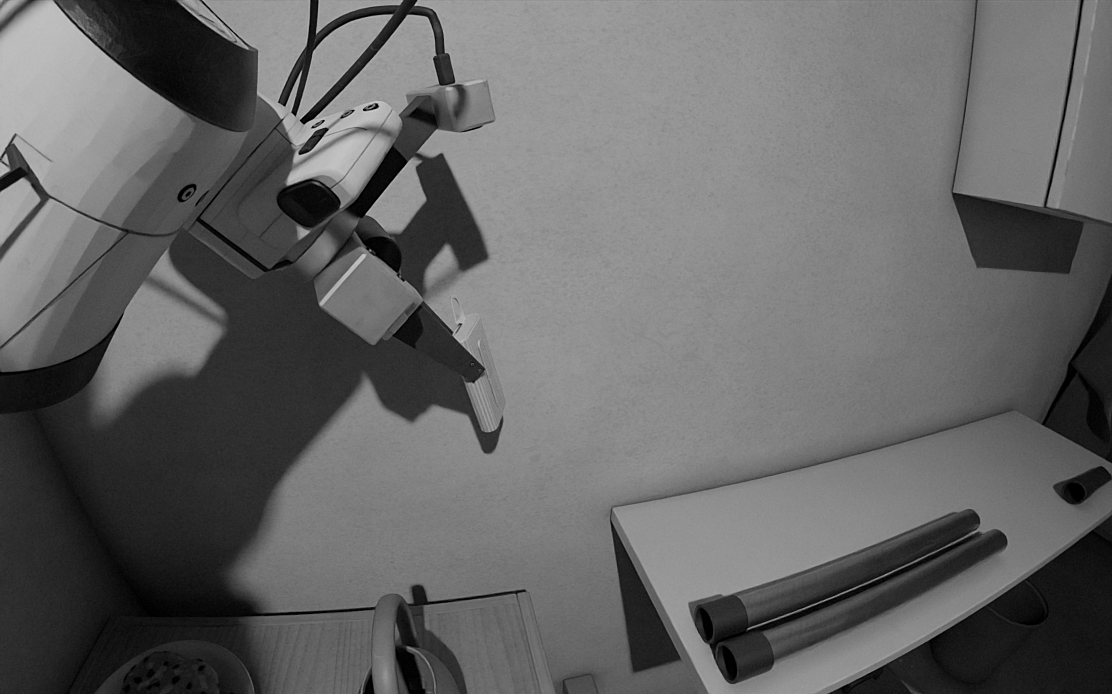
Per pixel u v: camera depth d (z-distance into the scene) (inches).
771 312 20.13
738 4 14.26
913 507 20.95
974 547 16.28
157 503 17.37
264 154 7.64
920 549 17.00
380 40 7.31
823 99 16.43
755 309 19.86
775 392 22.16
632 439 21.25
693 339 19.77
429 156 14.64
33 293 4.17
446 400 18.44
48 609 13.24
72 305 4.72
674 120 15.76
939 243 20.94
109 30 3.28
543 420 19.78
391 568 21.50
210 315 14.97
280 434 17.45
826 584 15.83
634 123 15.54
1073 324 28.53
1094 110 12.75
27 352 4.52
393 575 21.72
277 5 11.49
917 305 22.32
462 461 19.76
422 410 18.39
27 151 3.37
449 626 18.94
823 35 15.25
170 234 5.71
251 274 9.08
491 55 13.66
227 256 8.63
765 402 22.27
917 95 17.11
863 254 20.03
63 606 14.09
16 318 4.16
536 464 20.65
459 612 19.68
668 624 16.50
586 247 17.12
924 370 24.71
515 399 19.08
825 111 16.66
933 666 39.31
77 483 16.05
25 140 3.30
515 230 16.31
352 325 9.27
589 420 20.28
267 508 18.68
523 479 20.84
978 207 20.64
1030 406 31.28
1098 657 34.22
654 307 18.73
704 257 18.29
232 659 15.47
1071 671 33.87
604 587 25.41
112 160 3.99
